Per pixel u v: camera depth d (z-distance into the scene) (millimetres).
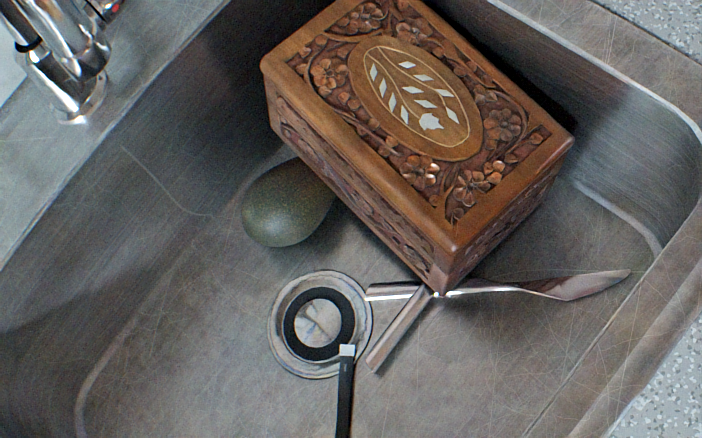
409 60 657
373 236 755
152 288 730
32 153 589
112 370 709
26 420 614
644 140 656
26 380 627
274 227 699
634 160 688
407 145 637
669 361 547
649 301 557
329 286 739
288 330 725
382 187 628
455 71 665
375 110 638
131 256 687
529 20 627
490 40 678
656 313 554
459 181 640
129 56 618
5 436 556
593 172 745
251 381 710
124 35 625
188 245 746
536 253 751
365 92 641
